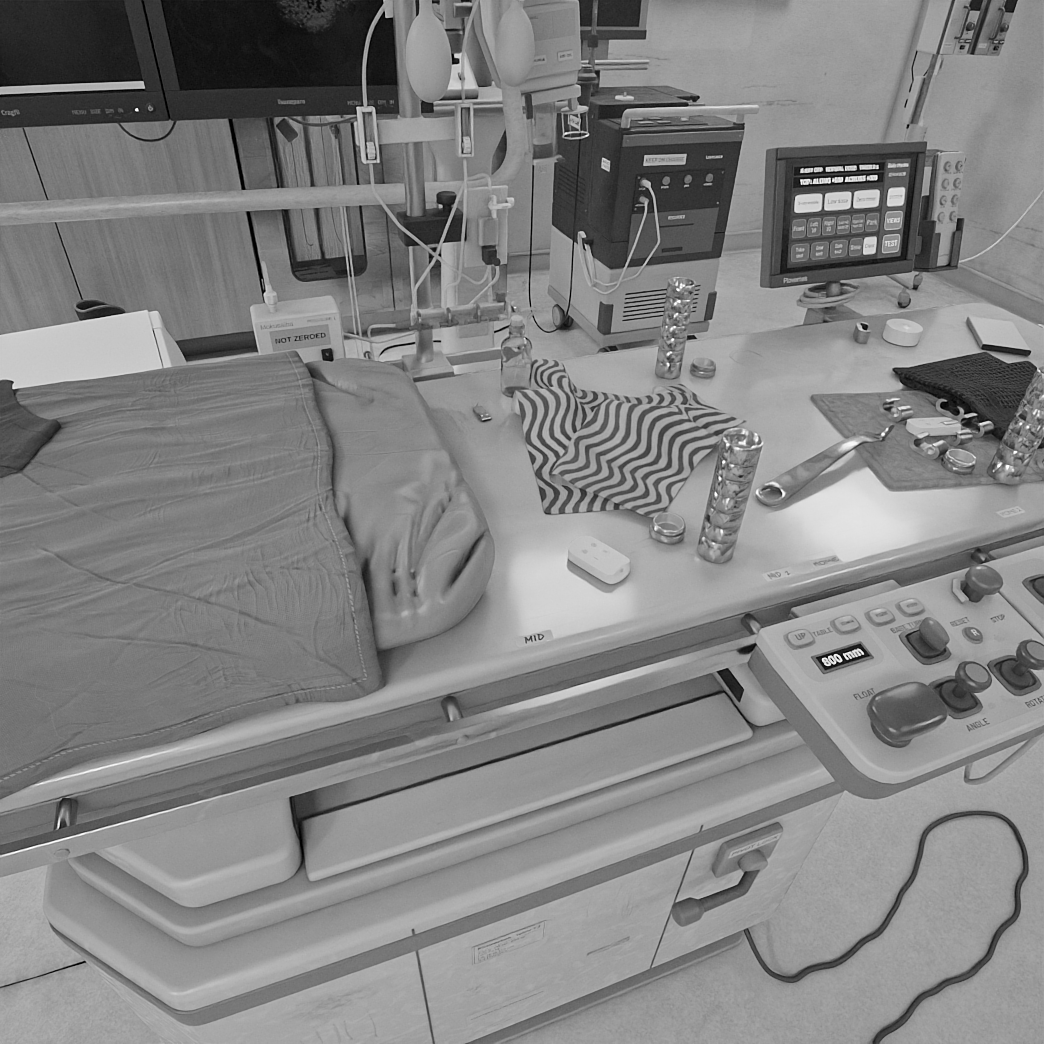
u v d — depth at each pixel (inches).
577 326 120.00
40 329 79.02
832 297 46.89
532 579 26.26
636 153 87.05
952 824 52.46
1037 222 121.55
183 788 21.99
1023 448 30.17
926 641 23.63
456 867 28.45
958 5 102.29
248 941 26.09
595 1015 42.62
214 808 20.42
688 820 30.31
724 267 144.07
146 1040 40.94
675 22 120.17
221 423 28.05
